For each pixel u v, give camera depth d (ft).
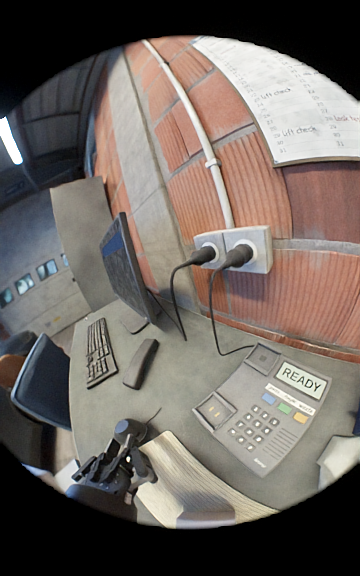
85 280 2.451
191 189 0.921
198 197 0.923
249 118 0.287
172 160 0.855
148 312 1.091
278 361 0.574
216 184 0.692
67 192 1.645
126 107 0.527
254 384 0.533
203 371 0.857
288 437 0.176
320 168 0.245
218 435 0.339
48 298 5.834
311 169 0.287
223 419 0.419
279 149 0.323
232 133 0.430
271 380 0.501
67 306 6.959
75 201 1.872
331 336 0.523
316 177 0.293
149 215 1.441
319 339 0.616
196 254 0.793
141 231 1.794
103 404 0.599
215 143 0.549
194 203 0.984
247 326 1.205
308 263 0.560
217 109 0.326
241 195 0.681
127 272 1.068
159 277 2.042
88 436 0.283
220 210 0.856
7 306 2.967
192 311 1.685
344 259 0.359
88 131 1.891
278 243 0.669
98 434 0.330
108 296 2.916
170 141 0.723
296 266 0.632
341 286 0.414
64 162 3.983
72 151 4.043
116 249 1.088
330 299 0.496
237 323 1.301
